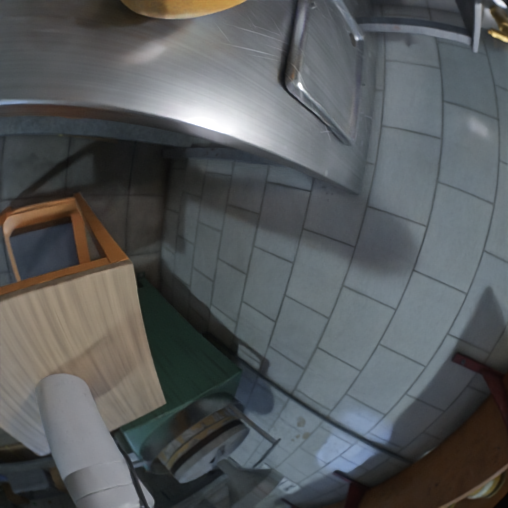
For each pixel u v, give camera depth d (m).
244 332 0.755
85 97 0.071
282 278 0.625
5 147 0.401
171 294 1.097
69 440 0.117
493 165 0.213
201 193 0.839
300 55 0.141
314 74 0.181
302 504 0.607
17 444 0.469
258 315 0.702
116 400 0.278
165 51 0.086
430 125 0.302
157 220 1.051
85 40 0.053
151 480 1.029
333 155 0.280
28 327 0.155
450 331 0.313
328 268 0.526
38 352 0.167
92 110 0.081
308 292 0.571
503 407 0.109
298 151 0.214
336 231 0.502
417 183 0.354
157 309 0.859
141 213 0.972
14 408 0.129
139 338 0.285
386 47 0.305
